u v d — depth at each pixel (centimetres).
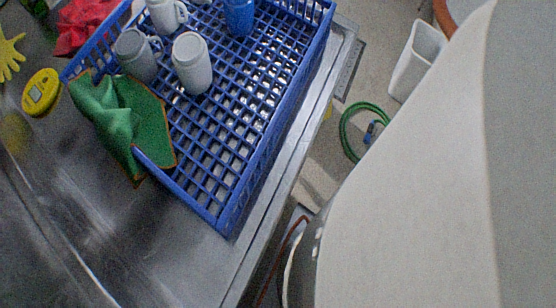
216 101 55.3
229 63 59.2
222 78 58.7
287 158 52.3
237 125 54.8
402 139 17.9
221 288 42.9
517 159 9.2
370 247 18.2
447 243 10.1
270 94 57.3
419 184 13.2
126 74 53.0
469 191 9.7
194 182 48.5
